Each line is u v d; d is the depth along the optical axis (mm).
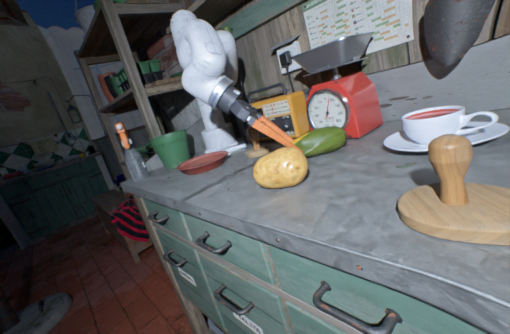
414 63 644
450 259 229
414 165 424
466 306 210
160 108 1890
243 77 1098
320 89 681
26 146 3752
